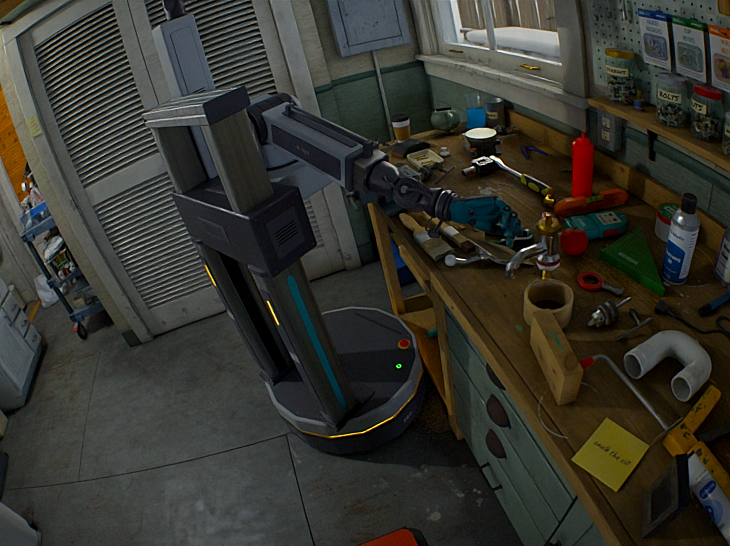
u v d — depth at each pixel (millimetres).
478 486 1323
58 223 1826
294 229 995
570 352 560
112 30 1439
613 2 716
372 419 1416
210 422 1793
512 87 1365
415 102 2172
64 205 1775
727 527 278
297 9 1676
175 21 911
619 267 765
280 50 1771
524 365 653
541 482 744
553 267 760
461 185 1183
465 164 1291
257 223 913
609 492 434
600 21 798
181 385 2020
